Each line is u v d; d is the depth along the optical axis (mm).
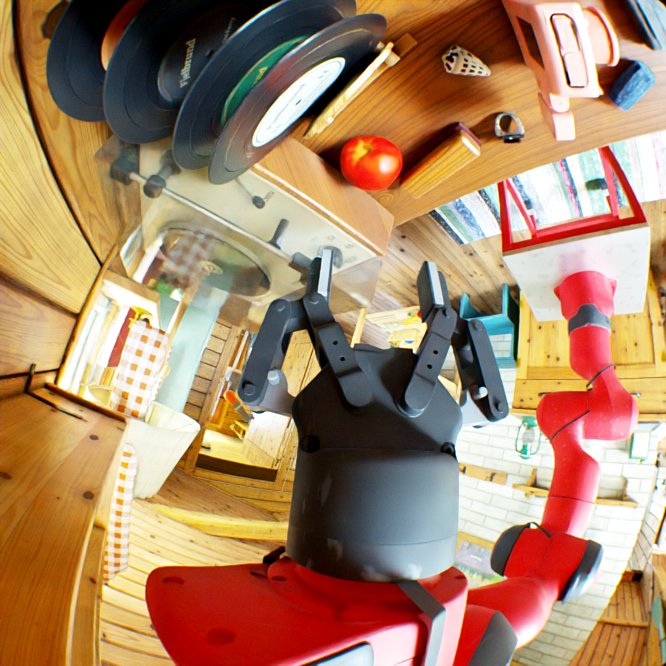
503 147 197
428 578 71
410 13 108
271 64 116
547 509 349
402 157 261
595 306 425
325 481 88
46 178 181
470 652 63
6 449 147
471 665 54
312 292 150
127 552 475
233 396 3910
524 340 1244
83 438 297
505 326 1495
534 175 749
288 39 98
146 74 93
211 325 1717
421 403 112
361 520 76
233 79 104
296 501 96
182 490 1832
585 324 436
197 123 120
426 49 136
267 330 137
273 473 2803
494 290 1573
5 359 222
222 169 158
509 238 554
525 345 1230
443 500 80
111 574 424
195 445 2356
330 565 71
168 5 54
